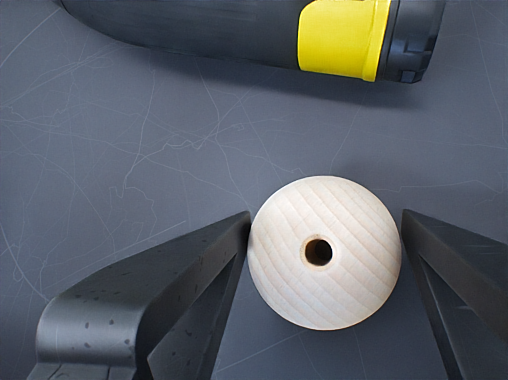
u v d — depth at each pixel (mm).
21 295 189
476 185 157
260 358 165
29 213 193
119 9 147
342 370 159
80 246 186
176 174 181
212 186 177
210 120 181
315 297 119
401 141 164
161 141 184
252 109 178
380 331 158
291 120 174
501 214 154
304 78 175
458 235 107
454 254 97
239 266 136
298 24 132
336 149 169
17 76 203
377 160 165
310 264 119
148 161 184
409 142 163
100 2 149
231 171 176
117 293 82
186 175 180
